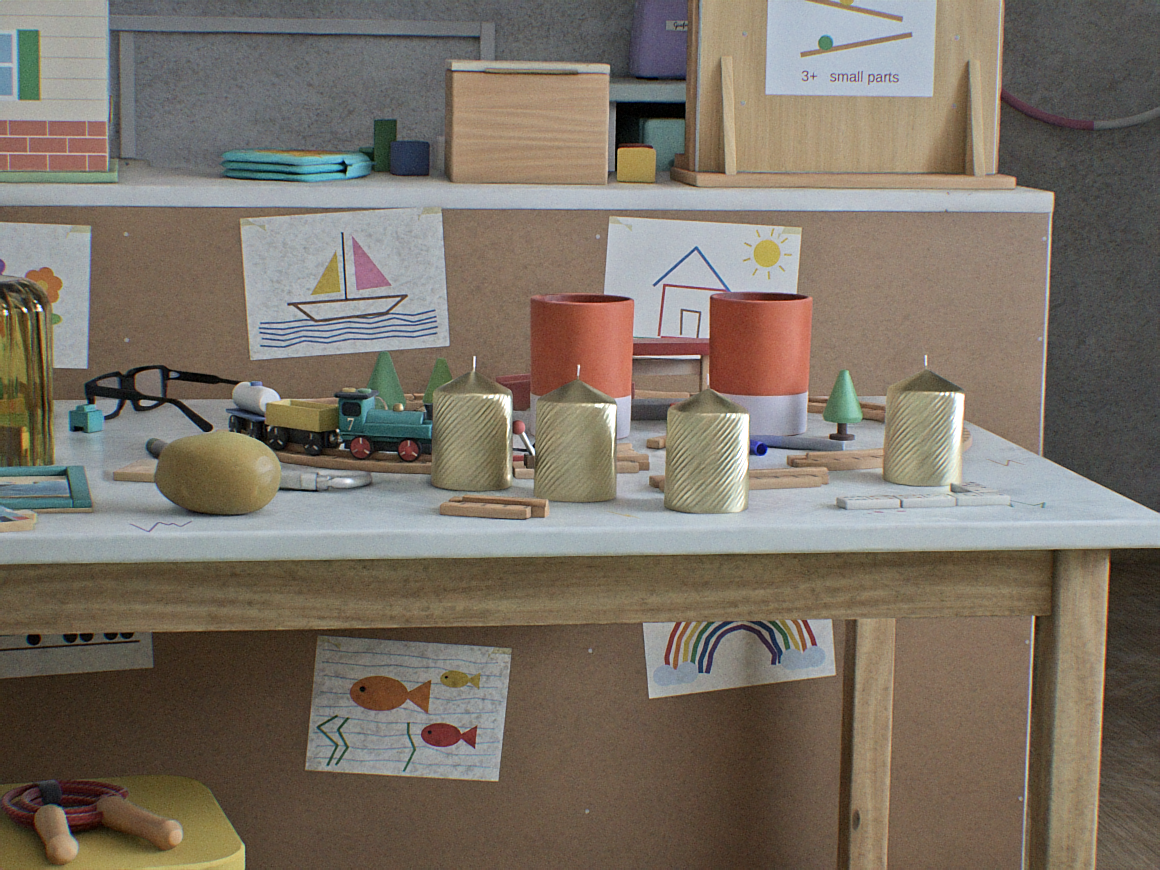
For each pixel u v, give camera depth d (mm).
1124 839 3331
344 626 2187
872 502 2254
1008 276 2975
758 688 2999
